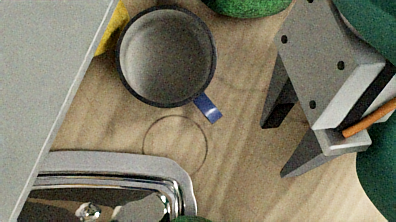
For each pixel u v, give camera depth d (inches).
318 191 41.24
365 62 27.38
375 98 28.97
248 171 41.23
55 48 16.94
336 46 28.02
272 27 41.38
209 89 41.30
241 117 41.29
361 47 27.63
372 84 28.21
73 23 16.95
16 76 16.92
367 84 28.20
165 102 41.16
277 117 33.40
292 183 41.24
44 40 16.94
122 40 38.16
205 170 41.22
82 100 41.24
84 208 38.69
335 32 28.00
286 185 41.23
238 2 38.52
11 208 16.87
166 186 40.66
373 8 23.90
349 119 29.54
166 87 41.21
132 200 39.45
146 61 41.23
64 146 41.19
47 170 40.82
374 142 30.88
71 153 40.69
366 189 31.12
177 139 41.24
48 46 16.94
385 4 23.61
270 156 41.26
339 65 27.85
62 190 39.47
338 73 28.05
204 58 41.25
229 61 41.34
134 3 41.36
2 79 16.92
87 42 16.95
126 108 41.25
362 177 31.14
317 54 28.85
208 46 41.01
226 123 41.27
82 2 16.96
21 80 16.92
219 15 41.38
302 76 29.60
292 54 29.96
